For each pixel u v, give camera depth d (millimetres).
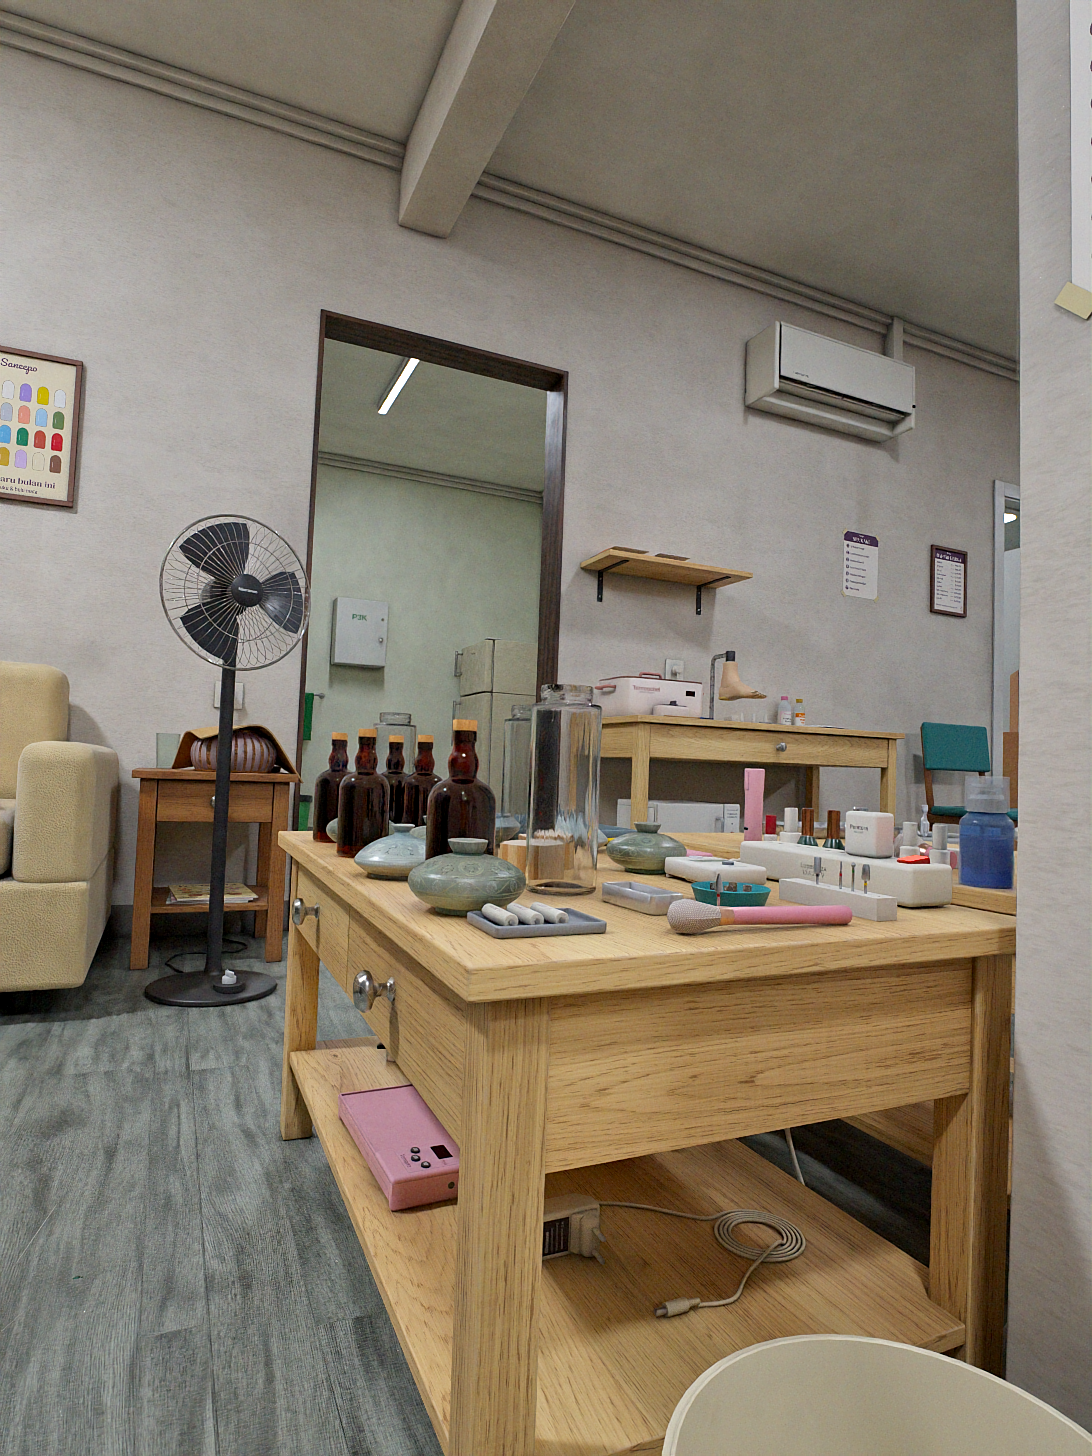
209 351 2656
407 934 576
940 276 3542
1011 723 4949
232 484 2676
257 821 2278
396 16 2388
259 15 2395
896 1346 447
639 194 3114
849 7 2302
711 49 2463
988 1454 419
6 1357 745
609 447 3266
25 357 2432
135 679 2542
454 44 2378
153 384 2585
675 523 3386
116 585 2527
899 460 3928
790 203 3128
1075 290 581
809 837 1152
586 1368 588
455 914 609
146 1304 830
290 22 2417
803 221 3228
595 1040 520
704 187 3061
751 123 2744
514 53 2195
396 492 6122
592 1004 519
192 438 2629
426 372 4612
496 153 2928
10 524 2413
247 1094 1372
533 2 2042
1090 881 553
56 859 1696
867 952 582
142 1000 1874
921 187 3008
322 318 2805
